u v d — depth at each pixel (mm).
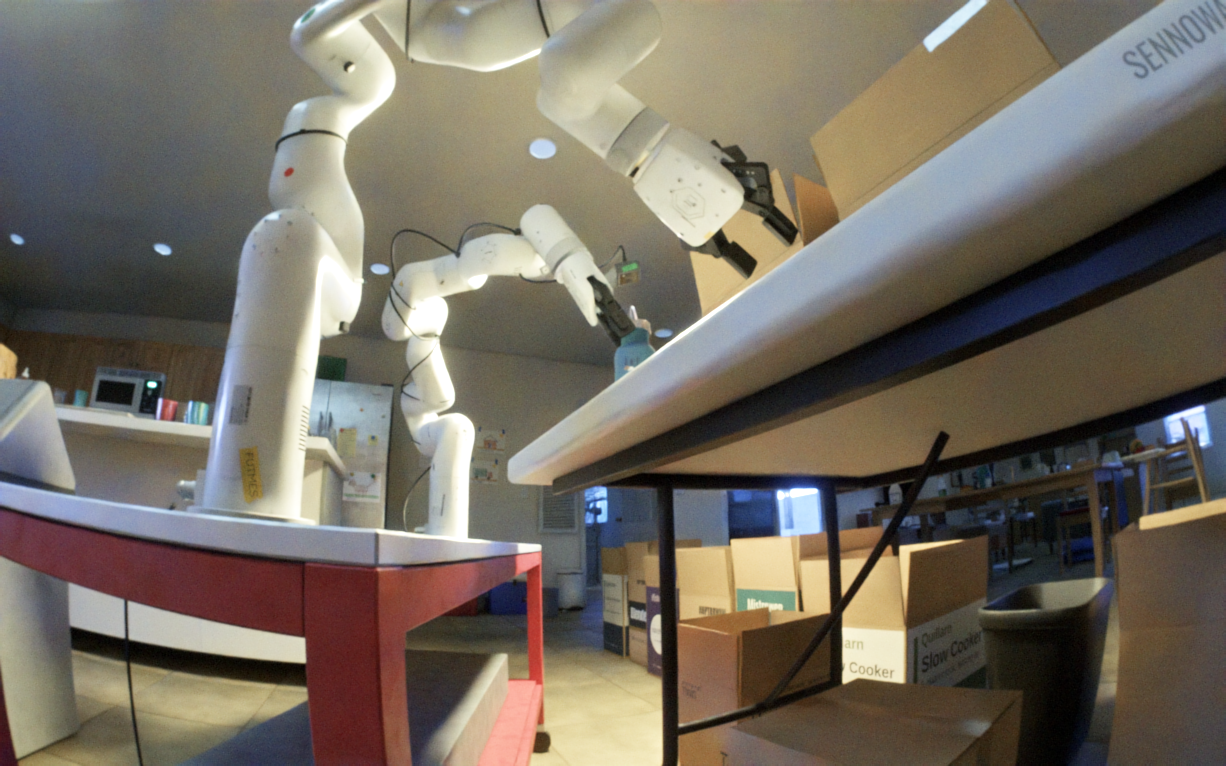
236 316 378
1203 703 323
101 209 2029
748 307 290
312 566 185
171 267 2859
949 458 763
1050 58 344
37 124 1195
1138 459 1824
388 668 188
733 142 2306
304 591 183
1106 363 294
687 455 471
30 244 2016
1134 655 488
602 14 368
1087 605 624
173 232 2482
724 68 1846
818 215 813
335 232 515
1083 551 3046
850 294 222
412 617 234
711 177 454
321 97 472
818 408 318
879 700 606
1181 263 110
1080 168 113
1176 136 79
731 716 684
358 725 169
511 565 679
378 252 3140
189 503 1426
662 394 384
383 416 3522
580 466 676
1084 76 99
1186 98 65
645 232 3113
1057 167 120
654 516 5474
